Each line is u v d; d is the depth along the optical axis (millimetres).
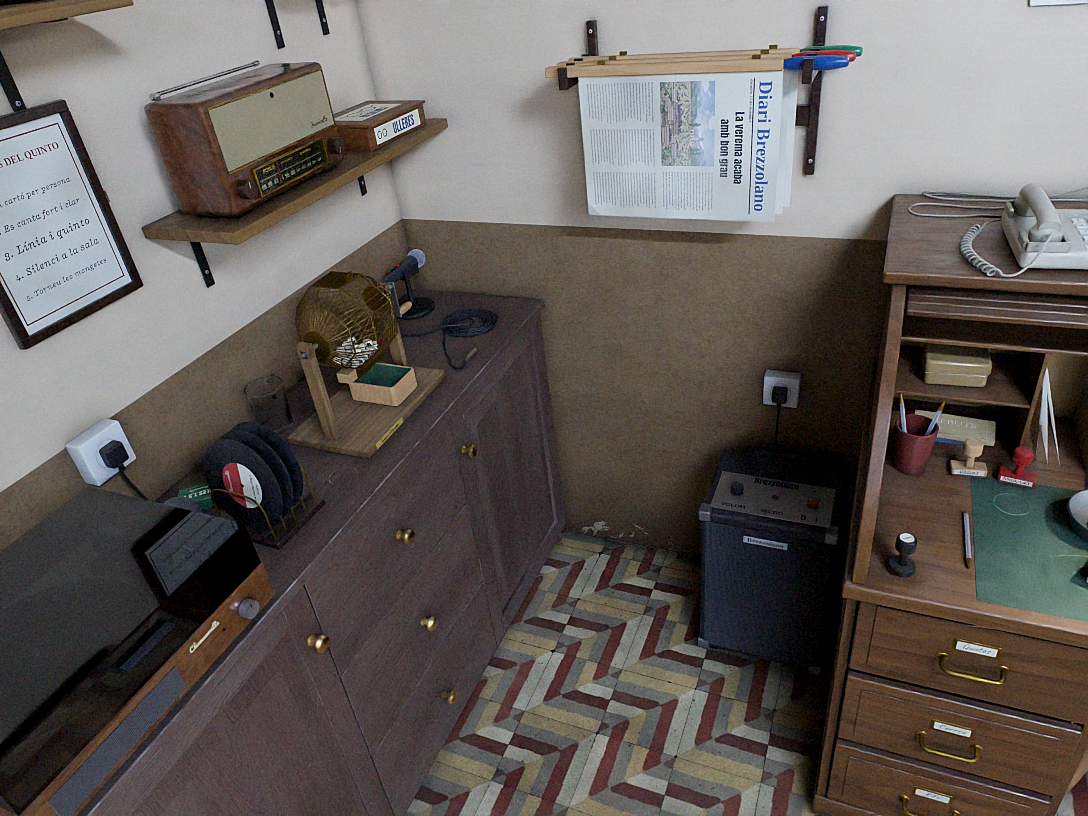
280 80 1396
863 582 1255
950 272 1274
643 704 1983
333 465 1521
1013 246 1289
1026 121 1454
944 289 1311
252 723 1229
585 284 2017
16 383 1218
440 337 1933
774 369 1941
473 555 1888
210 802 1165
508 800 1807
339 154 1571
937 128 1516
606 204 1682
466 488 1807
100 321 1337
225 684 1160
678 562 2386
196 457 1571
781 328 1873
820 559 1769
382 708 1587
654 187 1619
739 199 1565
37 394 1252
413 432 1589
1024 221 1326
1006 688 1288
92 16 1254
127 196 1353
